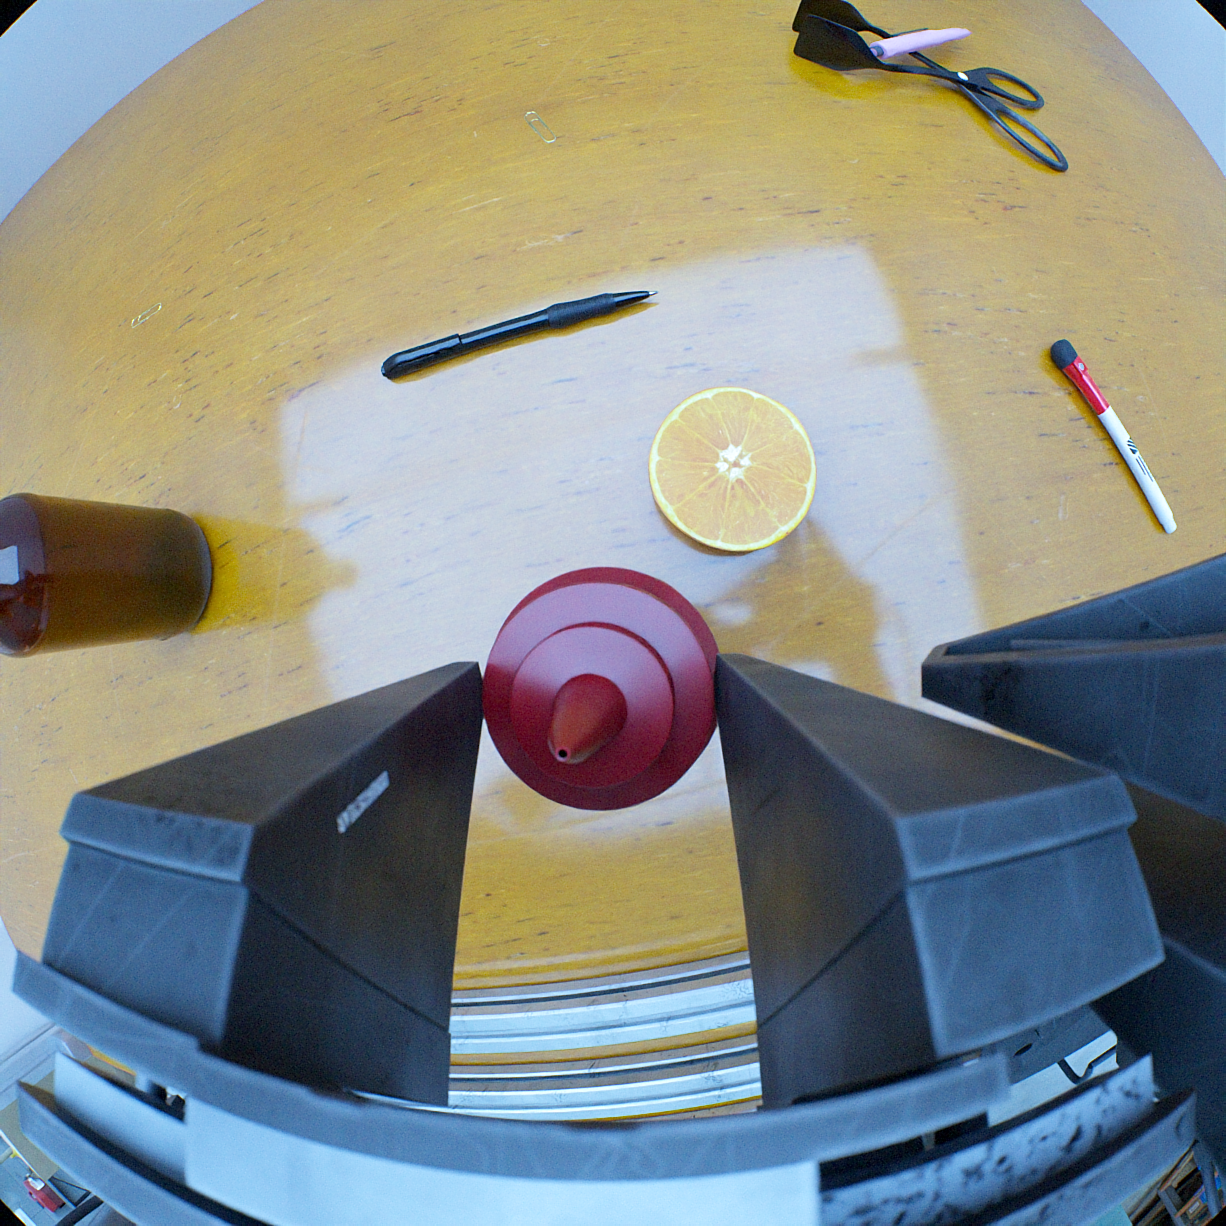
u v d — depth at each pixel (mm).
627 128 281
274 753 62
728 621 293
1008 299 270
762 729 88
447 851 98
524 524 298
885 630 287
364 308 299
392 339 299
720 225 282
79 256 318
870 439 283
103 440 319
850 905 50
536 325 283
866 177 272
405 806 80
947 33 229
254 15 293
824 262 279
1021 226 265
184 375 311
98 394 319
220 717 319
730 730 115
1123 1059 168
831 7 231
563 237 289
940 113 263
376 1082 54
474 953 314
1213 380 254
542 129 285
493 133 287
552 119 284
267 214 301
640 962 306
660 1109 280
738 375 286
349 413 303
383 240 296
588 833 304
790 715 76
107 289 315
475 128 288
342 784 61
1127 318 261
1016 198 263
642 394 291
